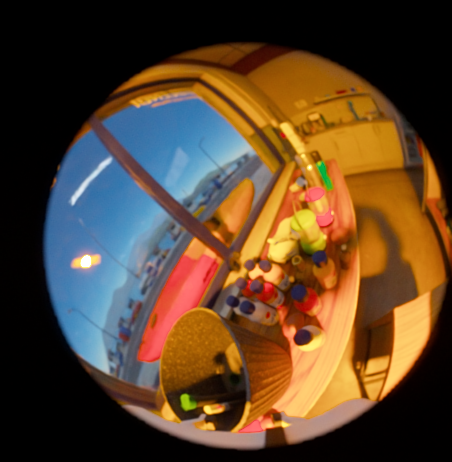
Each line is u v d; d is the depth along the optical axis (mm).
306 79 560
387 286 543
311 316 304
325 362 190
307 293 241
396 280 491
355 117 778
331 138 1191
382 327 402
